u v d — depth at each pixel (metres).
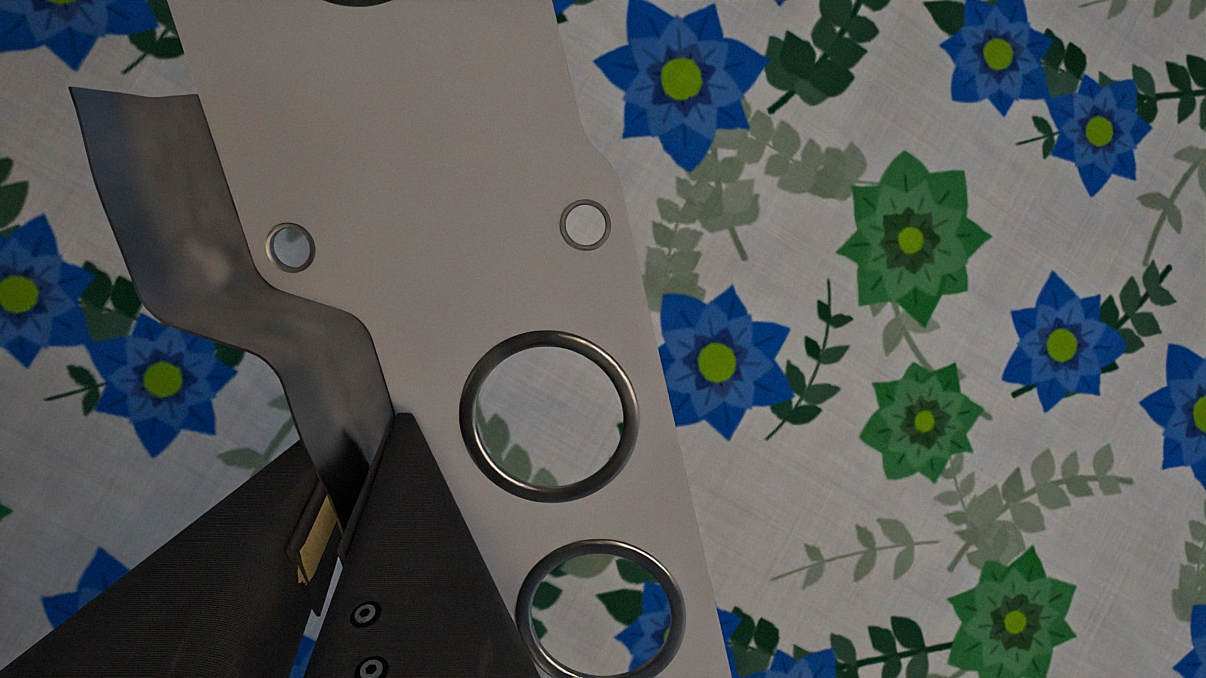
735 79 0.417
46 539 0.372
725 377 0.419
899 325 0.433
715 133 0.416
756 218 0.420
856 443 0.430
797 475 0.426
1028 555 0.446
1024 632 0.447
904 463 0.434
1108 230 0.451
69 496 0.373
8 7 0.366
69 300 0.371
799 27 0.422
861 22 0.427
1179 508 0.460
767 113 0.420
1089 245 0.449
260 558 0.133
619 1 0.407
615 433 0.411
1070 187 0.447
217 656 0.118
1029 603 0.447
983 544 0.442
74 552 0.373
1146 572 0.458
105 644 0.118
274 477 0.149
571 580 0.408
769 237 0.421
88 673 0.114
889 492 0.433
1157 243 0.455
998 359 0.442
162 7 0.375
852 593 0.431
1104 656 0.454
